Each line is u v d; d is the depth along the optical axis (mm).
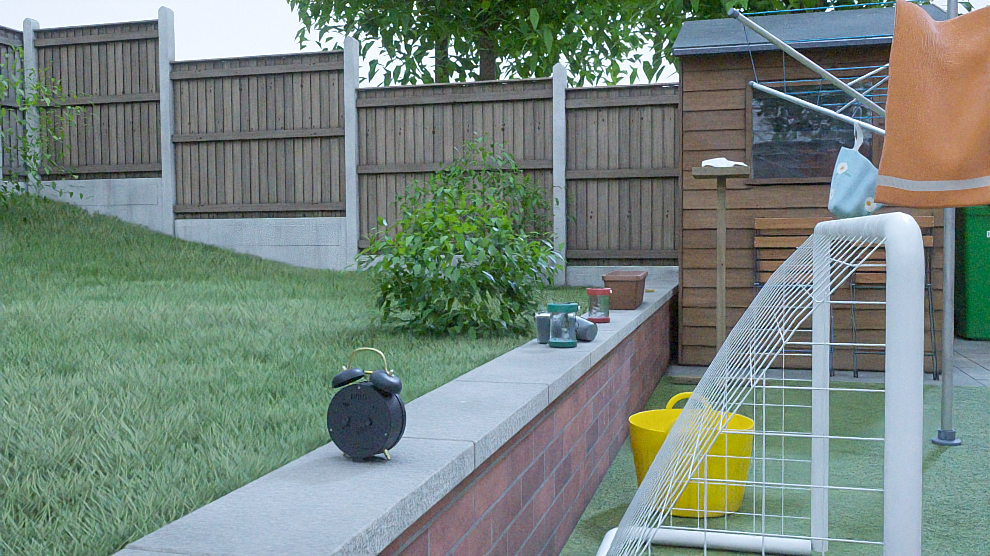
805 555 2219
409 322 4211
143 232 8496
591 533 2421
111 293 5355
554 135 7762
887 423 1041
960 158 2666
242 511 1114
